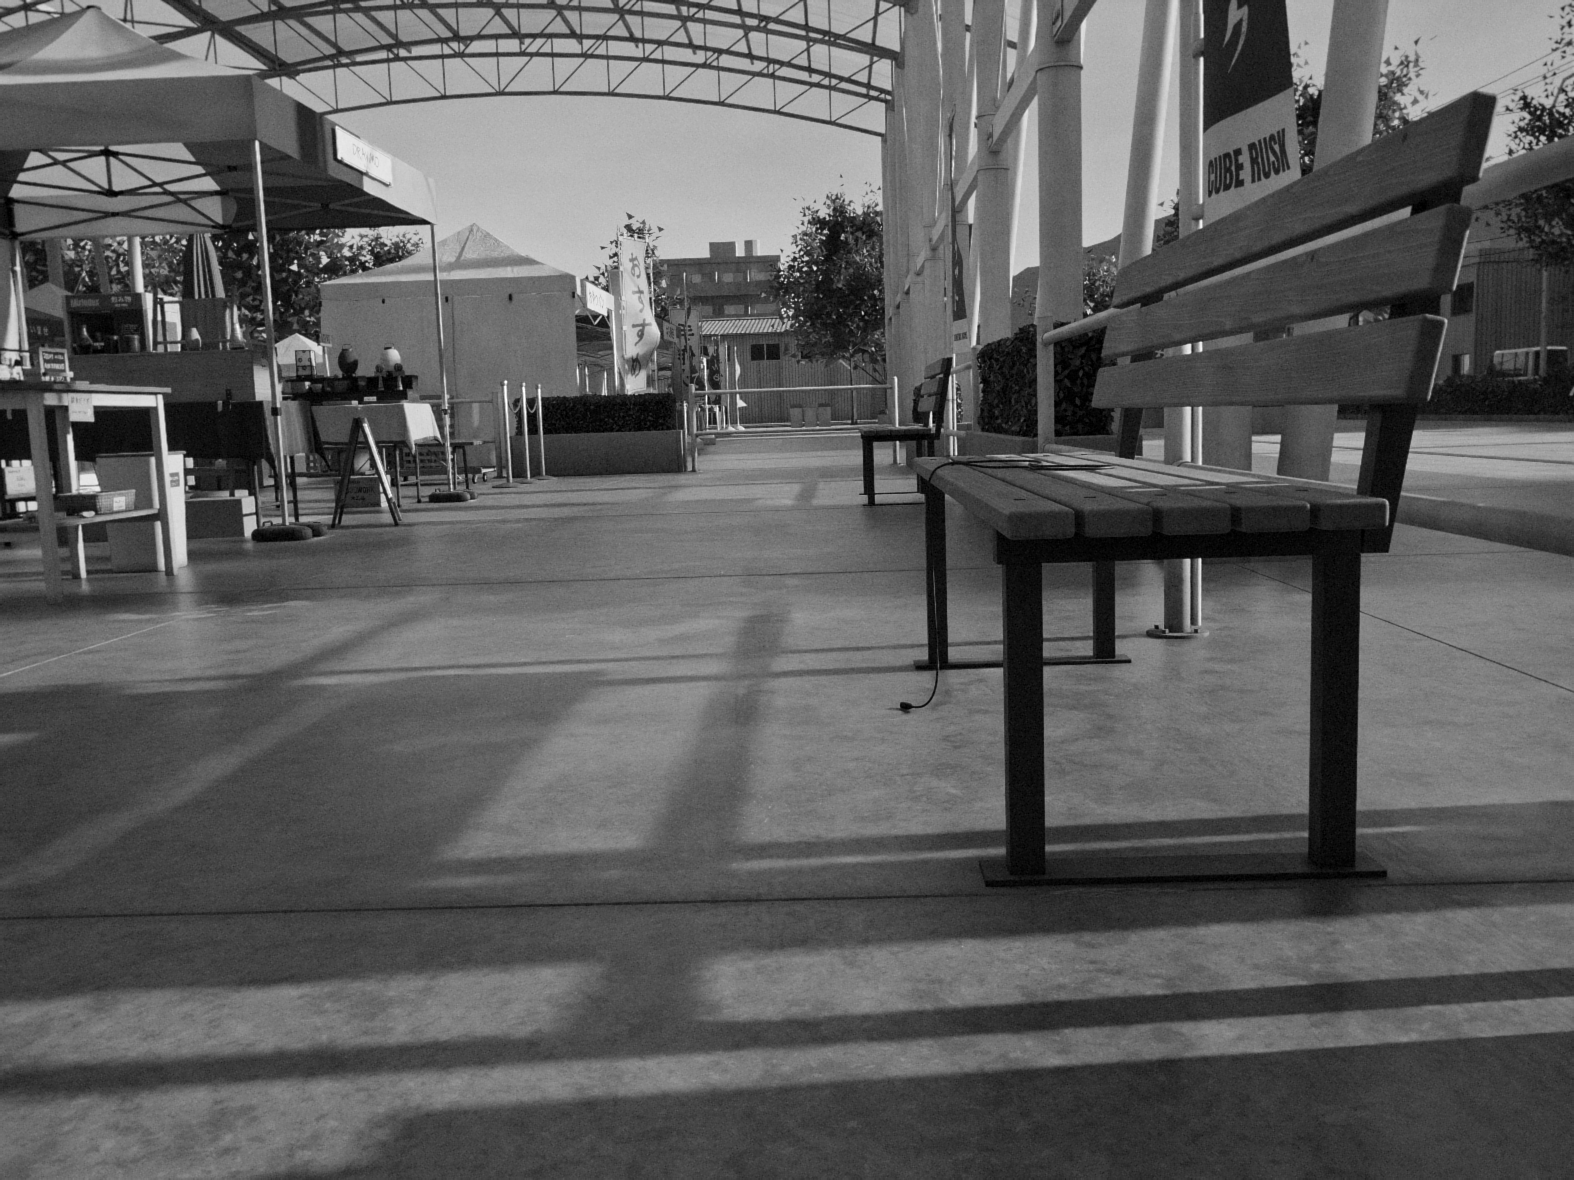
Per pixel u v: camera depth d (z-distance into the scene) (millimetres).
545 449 13726
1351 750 1537
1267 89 2663
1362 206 1552
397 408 9174
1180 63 4543
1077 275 7620
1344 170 1633
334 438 9200
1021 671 1535
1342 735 1535
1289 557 4532
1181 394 2217
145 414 6917
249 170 8145
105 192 8121
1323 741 1537
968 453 7211
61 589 4533
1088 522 1373
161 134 6654
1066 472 2115
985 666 2867
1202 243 2254
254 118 6631
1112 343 2864
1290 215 1811
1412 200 1447
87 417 4736
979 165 10649
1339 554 1510
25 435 6938
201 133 6644
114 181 9528
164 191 8851
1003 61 10510
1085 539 1515
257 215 6700
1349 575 1513
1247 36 2713
